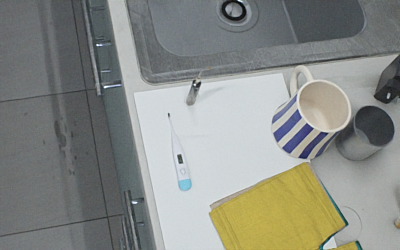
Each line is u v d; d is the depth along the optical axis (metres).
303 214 0.785
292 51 0.905
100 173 1.690
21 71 1.781
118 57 0.850
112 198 1.662
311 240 0.770
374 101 0.896
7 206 1.596
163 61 0.854
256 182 0.799
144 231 1.050
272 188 0.793
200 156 0.801
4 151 1.662
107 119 1.610
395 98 0.906
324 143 0.788
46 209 1.613
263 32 1.220
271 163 0.816
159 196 0.765
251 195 0.783
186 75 0.849
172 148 0.791
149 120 0.810
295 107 0.759
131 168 1.112
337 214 0.795
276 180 0.799
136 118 0.809
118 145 1.351
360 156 0.819
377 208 0.818
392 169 0.850
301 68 0.807
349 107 0.770
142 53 0.852
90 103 1.778
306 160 0.828
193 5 1.216
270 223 0.770
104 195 1.662
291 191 0.796
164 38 1.168
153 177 0.775
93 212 1.635
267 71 0.883
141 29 0.871
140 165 0.781
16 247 1.552
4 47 1.806
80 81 1.804
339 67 0.912
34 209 1.606
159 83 0.838
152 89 0.833
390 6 0.986
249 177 0.801
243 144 0.821
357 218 0.805
